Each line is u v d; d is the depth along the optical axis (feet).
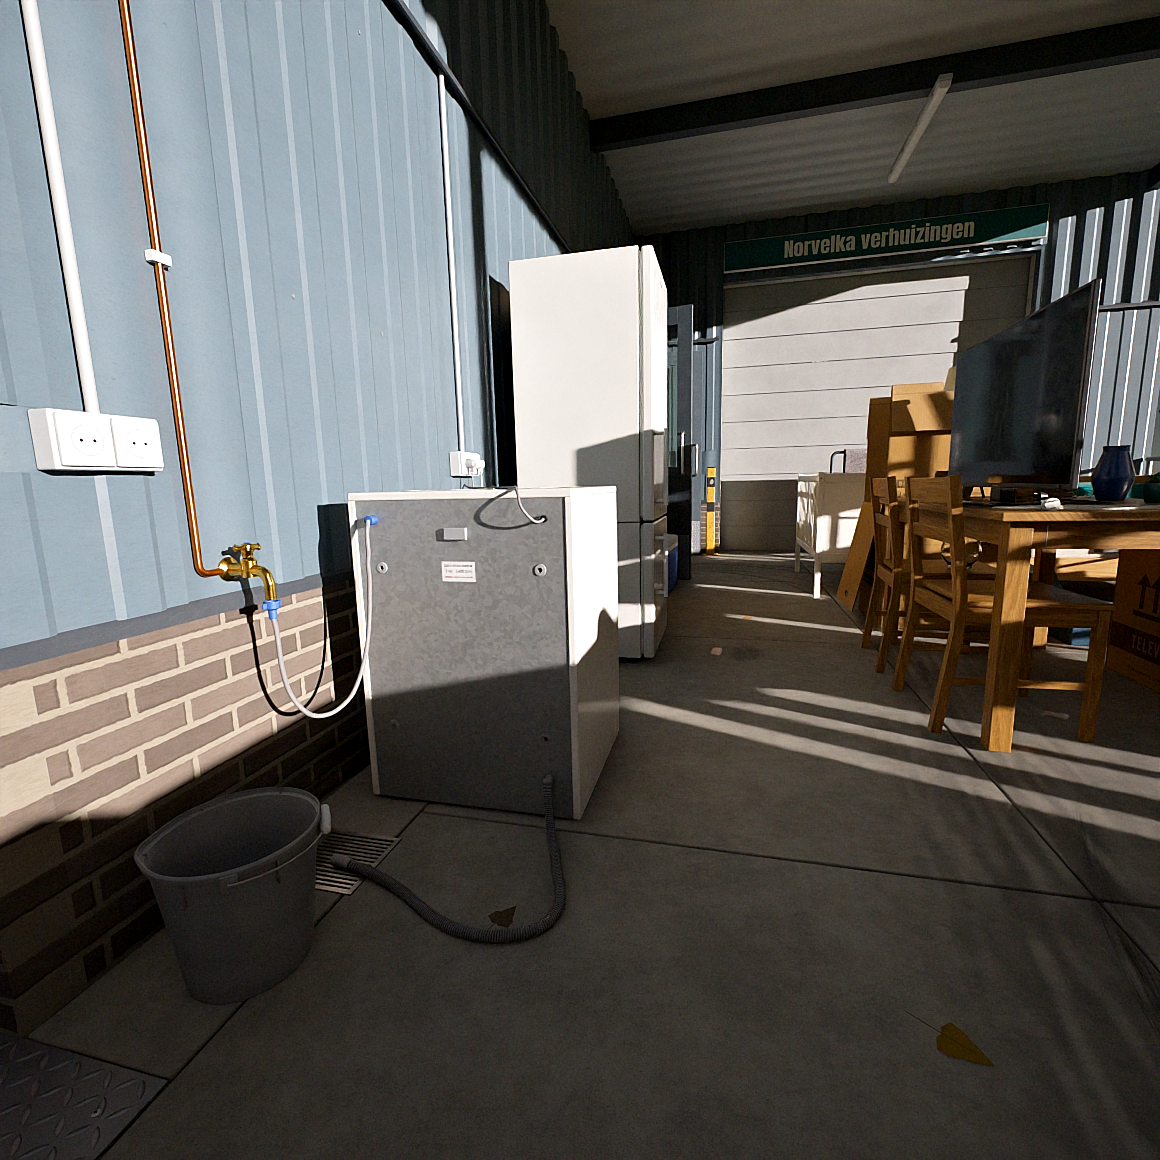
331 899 4.001
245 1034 3.021
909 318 20.121
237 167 4.237
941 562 8.818
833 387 21.118
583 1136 2.512
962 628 6.126
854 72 12.806
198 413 3.983
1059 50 11.888
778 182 17.514
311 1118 2.610
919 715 6.833
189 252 3.896
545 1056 2.867
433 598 4.799
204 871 3.623
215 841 3.684
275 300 4.621
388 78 6.090
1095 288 5.057
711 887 4.030
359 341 5.660
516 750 4.839
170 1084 2.776
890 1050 2.856
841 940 3.542
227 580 4.215
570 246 12.676
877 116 14.417
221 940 3.086
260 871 3.101
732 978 3.290
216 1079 2.793
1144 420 18.338
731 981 3.271
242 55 4.260
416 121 6.605
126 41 3.436
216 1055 2.912
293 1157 2.459
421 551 4.755
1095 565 11.431
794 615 11.963
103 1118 2.631
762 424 21.982
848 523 13.180
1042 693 7.423
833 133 15.086
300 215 4.862
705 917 3.754
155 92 3.649
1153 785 5.197
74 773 3.261
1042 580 9.072
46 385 3.091
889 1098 2.636
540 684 4.685
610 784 5.437
